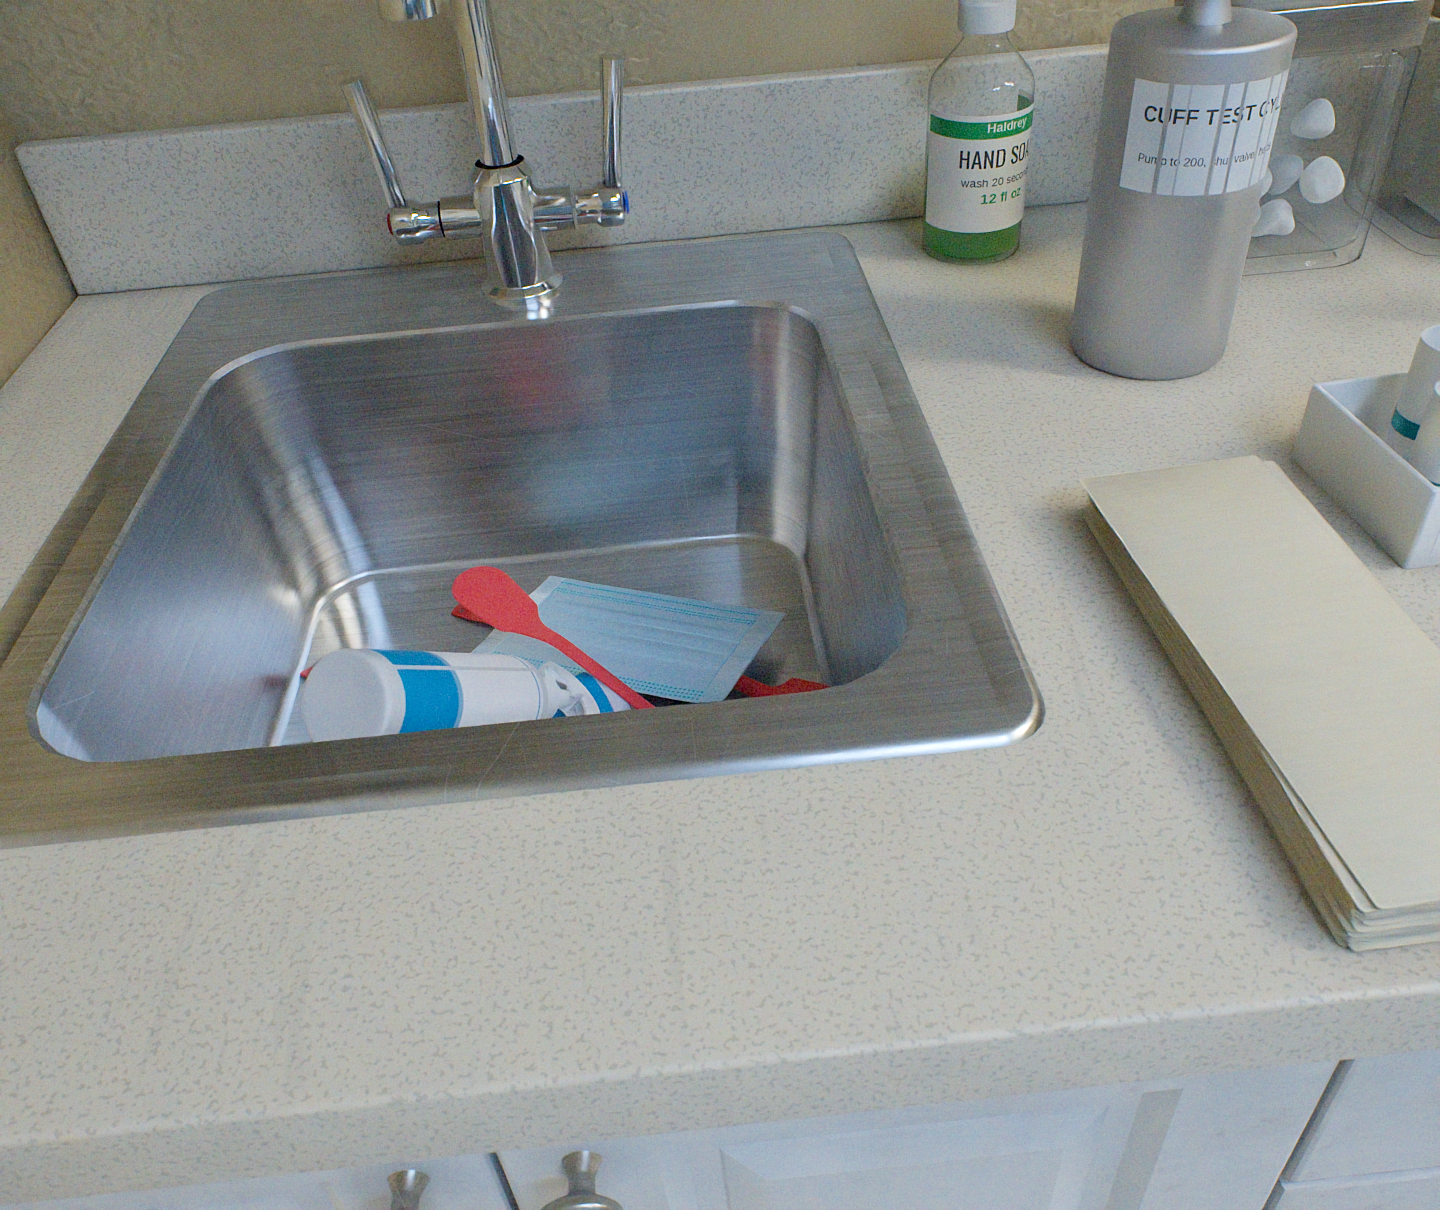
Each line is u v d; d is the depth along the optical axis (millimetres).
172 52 730
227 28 724
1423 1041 360
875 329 680
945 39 761
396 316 740
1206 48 517
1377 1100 443
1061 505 539
